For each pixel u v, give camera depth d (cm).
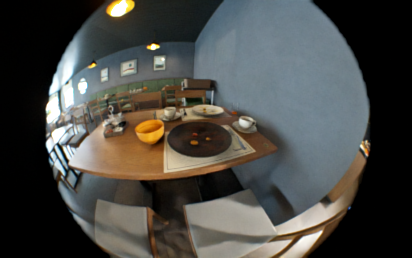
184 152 33.5
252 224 29.9
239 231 27.5
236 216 35.3
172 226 52.6
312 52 19.8
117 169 24.3
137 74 277.6
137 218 26.5
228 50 96.1
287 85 42.5
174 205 72.2
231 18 70.2
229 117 74.8
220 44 111.7
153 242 19.3
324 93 21.7
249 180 83.7
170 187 89.8
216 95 149.7
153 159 32.7
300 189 33.2
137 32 132.2
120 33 98.0
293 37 25.6
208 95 189.0
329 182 16.2
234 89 99.4
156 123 46.5
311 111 30.8
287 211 36.5
